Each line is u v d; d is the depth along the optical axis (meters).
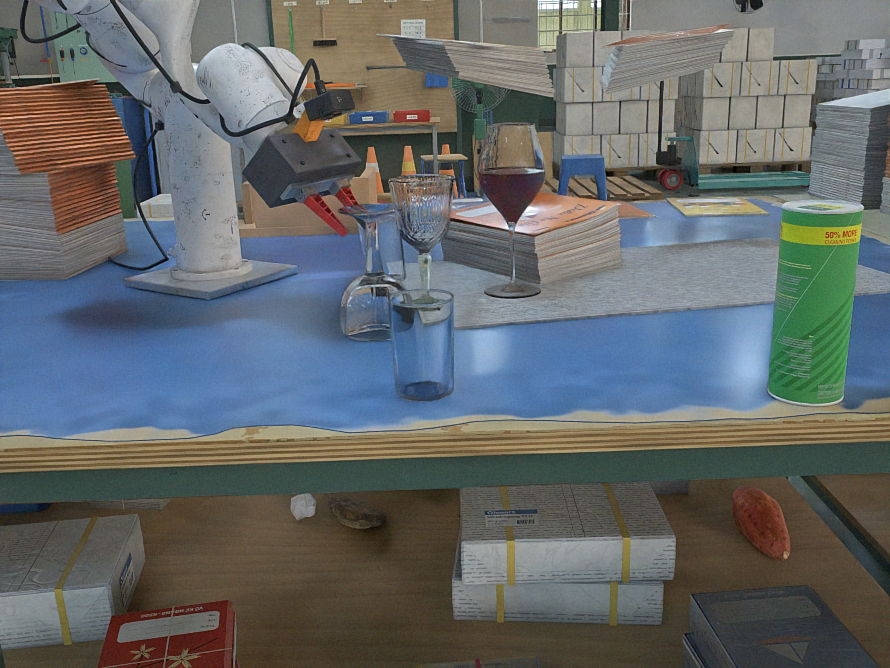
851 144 1.825
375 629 1.451
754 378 0.868
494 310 1.133
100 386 0.911
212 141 1.279
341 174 1.080
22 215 1.391
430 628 1.449
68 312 1.213
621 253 1.451
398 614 1.489
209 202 1.298
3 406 0.864
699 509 1.804
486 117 7.482
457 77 1.322
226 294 1.279
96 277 1.427
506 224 1.305
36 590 1.411
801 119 8.228
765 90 8.124
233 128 1.055
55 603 1.416
